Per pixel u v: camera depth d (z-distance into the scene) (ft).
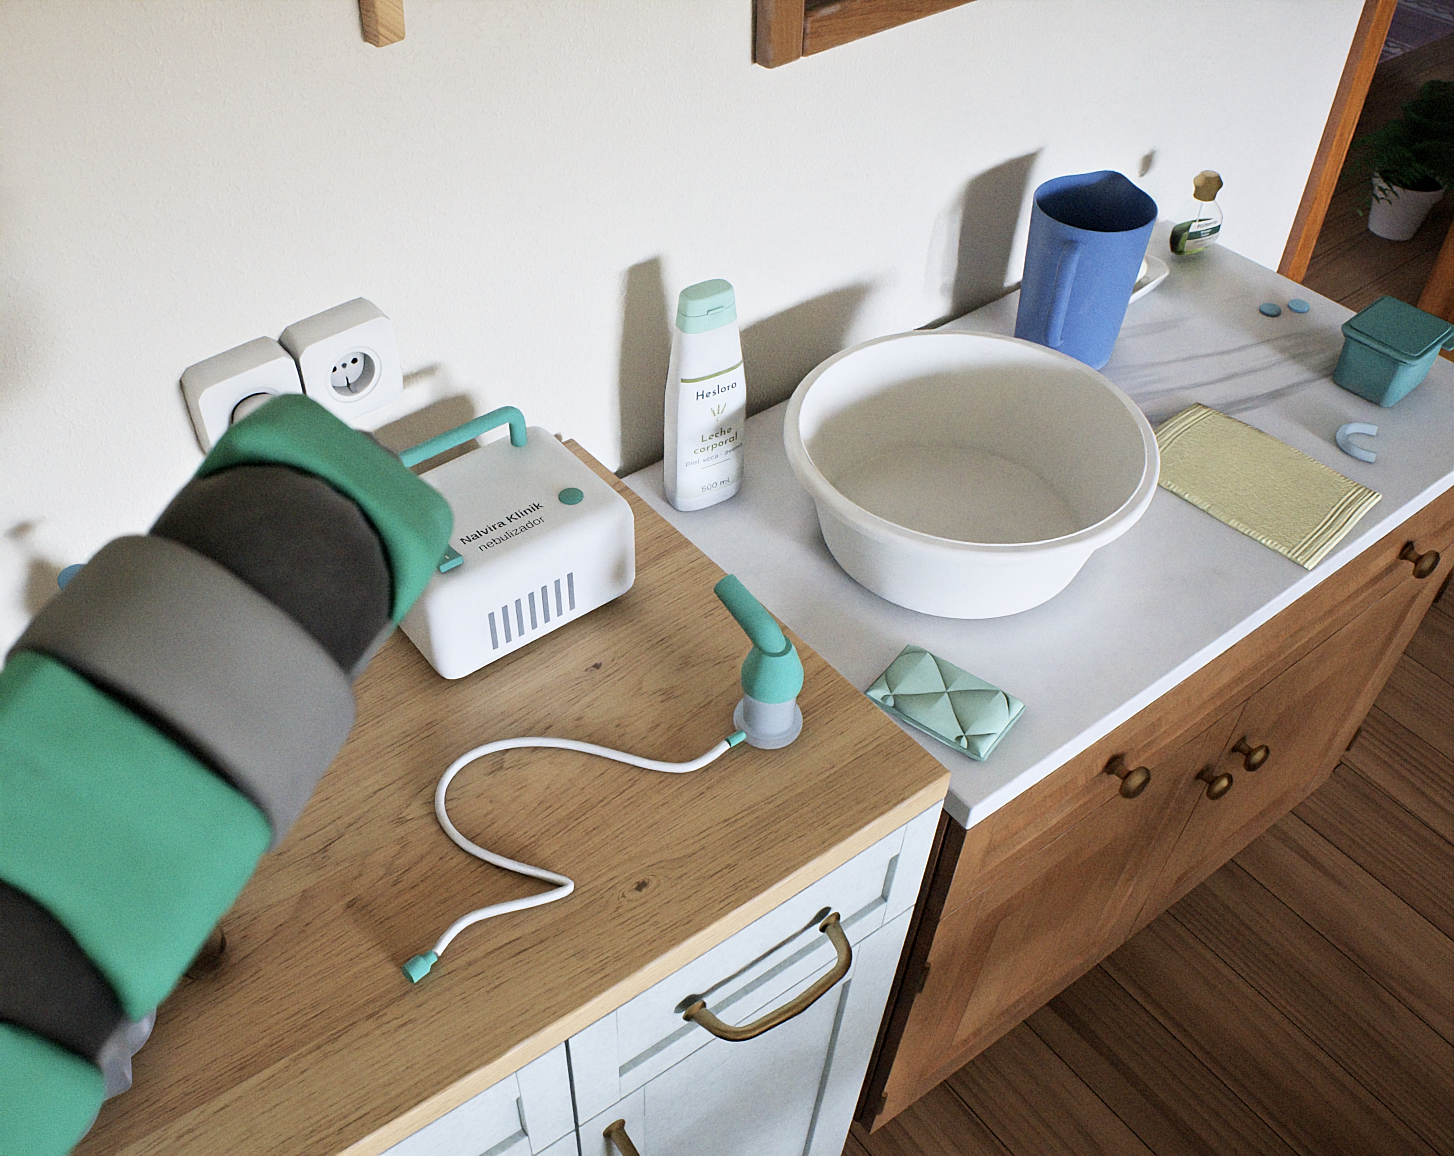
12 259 2.809
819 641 3.684
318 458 1.276
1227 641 3.578
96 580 1.113
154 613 1.072
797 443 3.698
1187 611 3.617
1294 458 4.003
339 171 3.112
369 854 3.013
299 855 3.030
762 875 2.865
